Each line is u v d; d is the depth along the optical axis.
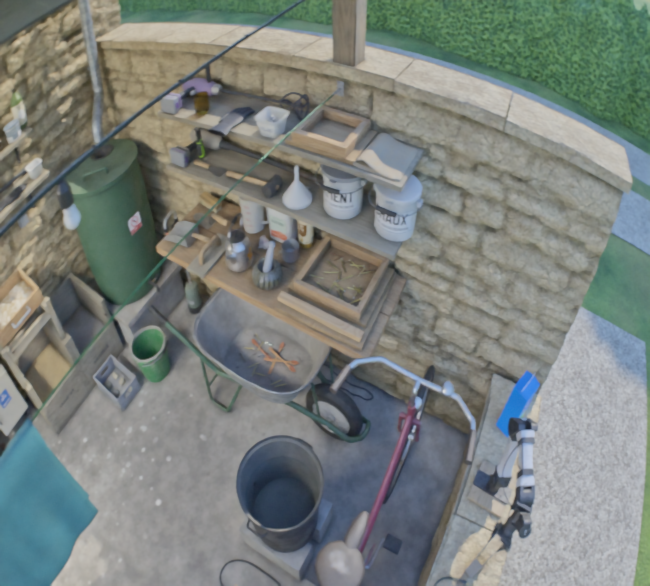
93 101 2.515
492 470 1.819
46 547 0.866
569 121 1.505
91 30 2.249
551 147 1.396
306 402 2.555
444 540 1.662
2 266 2.304
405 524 2.287
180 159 2.173
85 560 2.074
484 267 1.884
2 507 0.713
